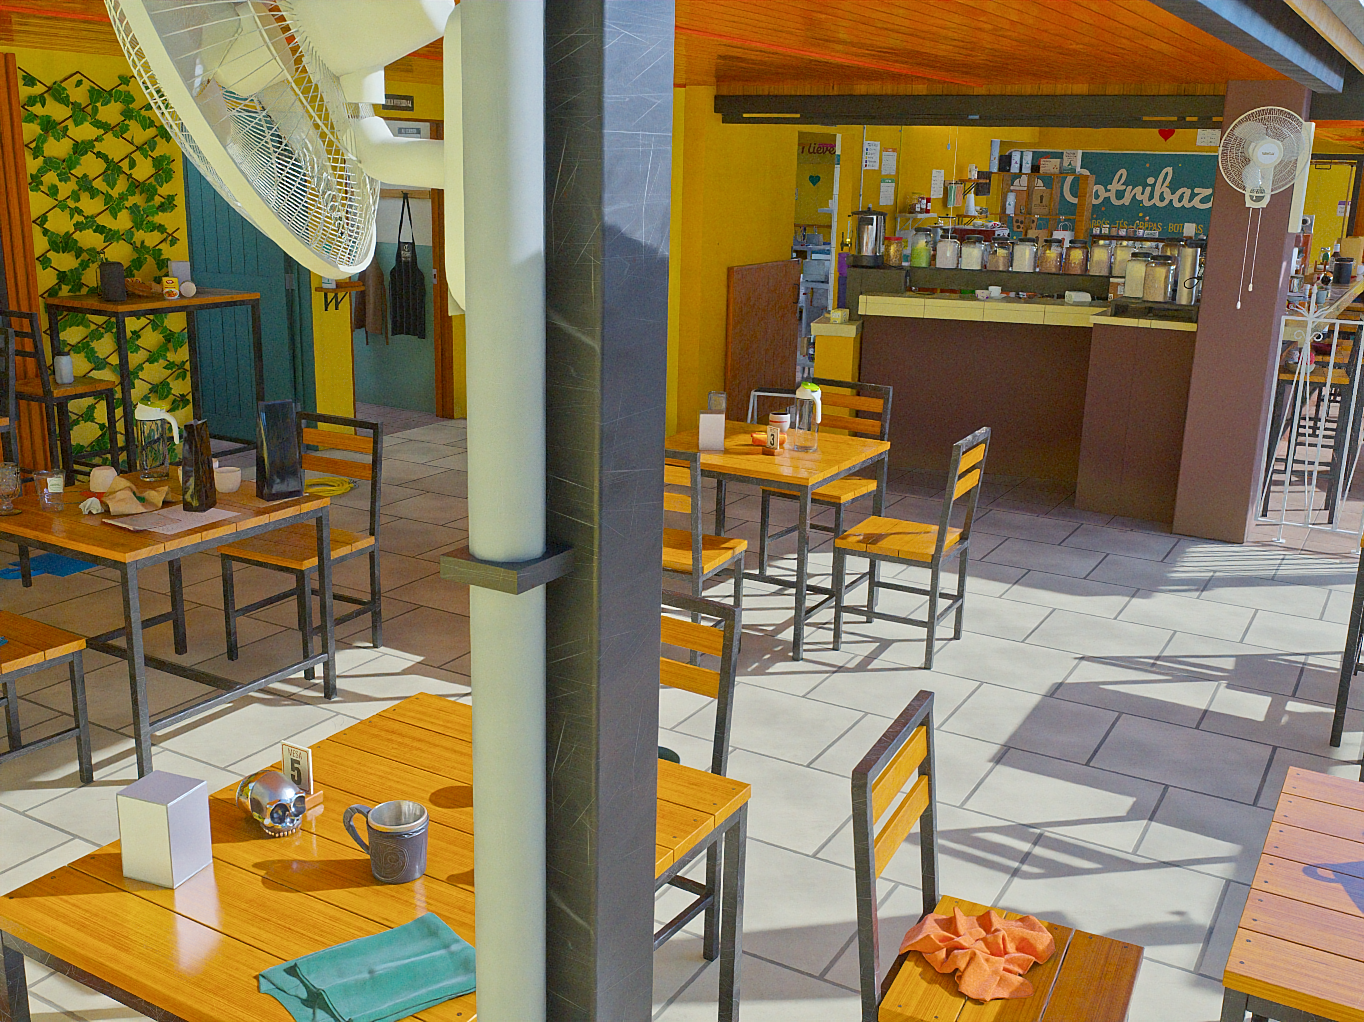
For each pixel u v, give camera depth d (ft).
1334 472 24.487
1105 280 25.871
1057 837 12.368
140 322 23.213
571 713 3.827
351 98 3.921
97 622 17.268
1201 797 13.232
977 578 20.064
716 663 16.415
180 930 6.427
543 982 3.975
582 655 3.762
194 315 24.176
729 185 27.727
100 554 12.503
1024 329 25.995
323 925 6.500
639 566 3.863
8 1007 6.698
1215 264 21.571
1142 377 23.215
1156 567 20.854
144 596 18.306
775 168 29.429
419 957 6.195
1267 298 21.286
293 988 5.986
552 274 3.544
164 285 21.662
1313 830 7.698
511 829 3.756
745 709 15.065
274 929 6.456
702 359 27.836
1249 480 21.993
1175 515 22.714
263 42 3.839
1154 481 23.479
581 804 3.880
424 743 8.526
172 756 13.541
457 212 3.668
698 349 27.638
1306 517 24.128
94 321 22.423
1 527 13.227
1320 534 23.013
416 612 17.952
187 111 3.341
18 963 6.697
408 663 16.159
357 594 18.616
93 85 21.757
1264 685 16.167
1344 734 14.810
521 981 3.886
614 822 3.961
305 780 7.657
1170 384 23.002
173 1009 5.939
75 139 21.622
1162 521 23.553
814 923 10.870
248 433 27.894
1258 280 21.298
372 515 16.221
